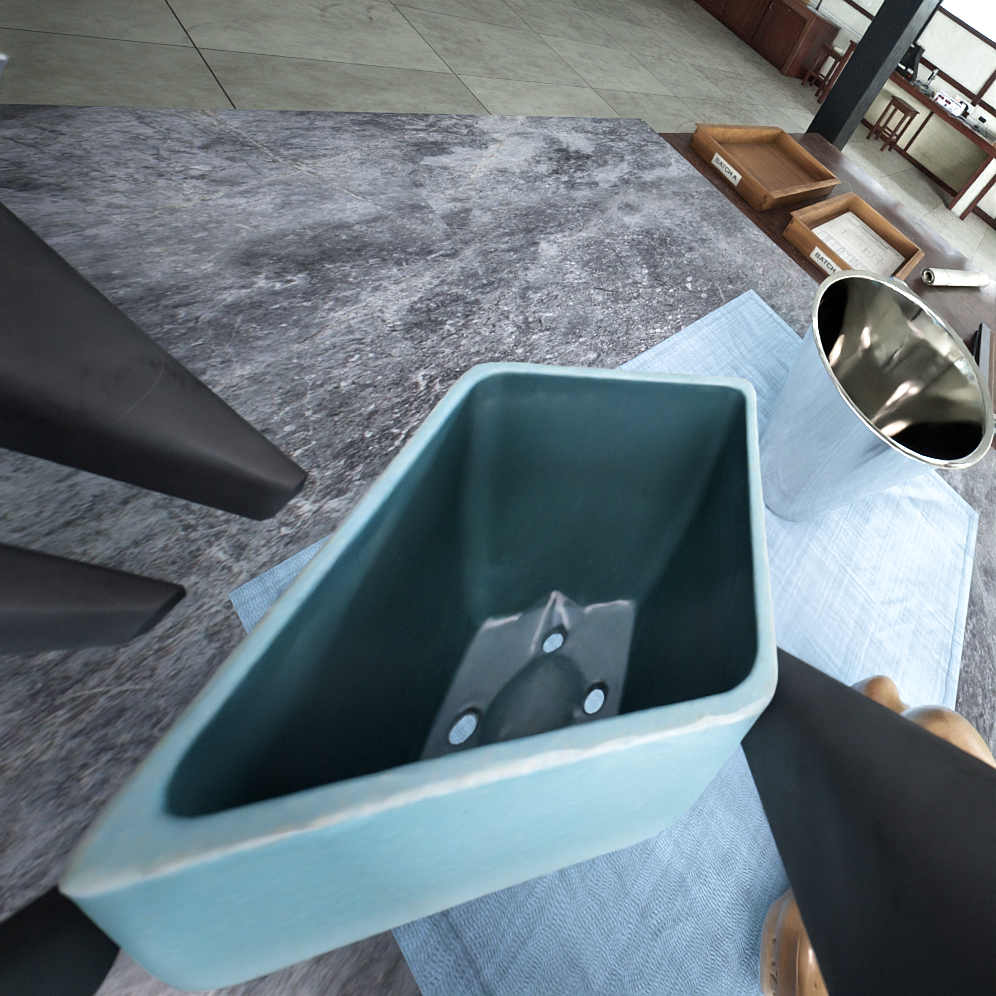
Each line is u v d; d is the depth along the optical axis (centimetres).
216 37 128.3
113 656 16.7
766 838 21.9
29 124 27.7
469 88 174.5
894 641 32.3
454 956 15.9
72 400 7.5
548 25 260.7
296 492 8.9
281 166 34.4
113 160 28.7
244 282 27.6
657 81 287.0
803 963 16.9
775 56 510.0
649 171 62.6
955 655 34.0
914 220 140.4
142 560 18.5
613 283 43.6
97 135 29.3
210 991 13.6
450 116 49.0
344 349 27.7
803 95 488.4
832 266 82.3
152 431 7.9
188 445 8.1
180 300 25.3
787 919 18.0
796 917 18.0
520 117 55.8
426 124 46.1
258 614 19.0
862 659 30.3
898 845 5.1
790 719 7.6
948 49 492.4
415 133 44.4
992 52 472.7
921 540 40.3
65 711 15.5
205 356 24.1
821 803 6.3
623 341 39.2
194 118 33.6
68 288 8.0
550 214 46.0
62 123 28.7
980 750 17.6
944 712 18.8
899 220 132.3
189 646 17.6
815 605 31.3
